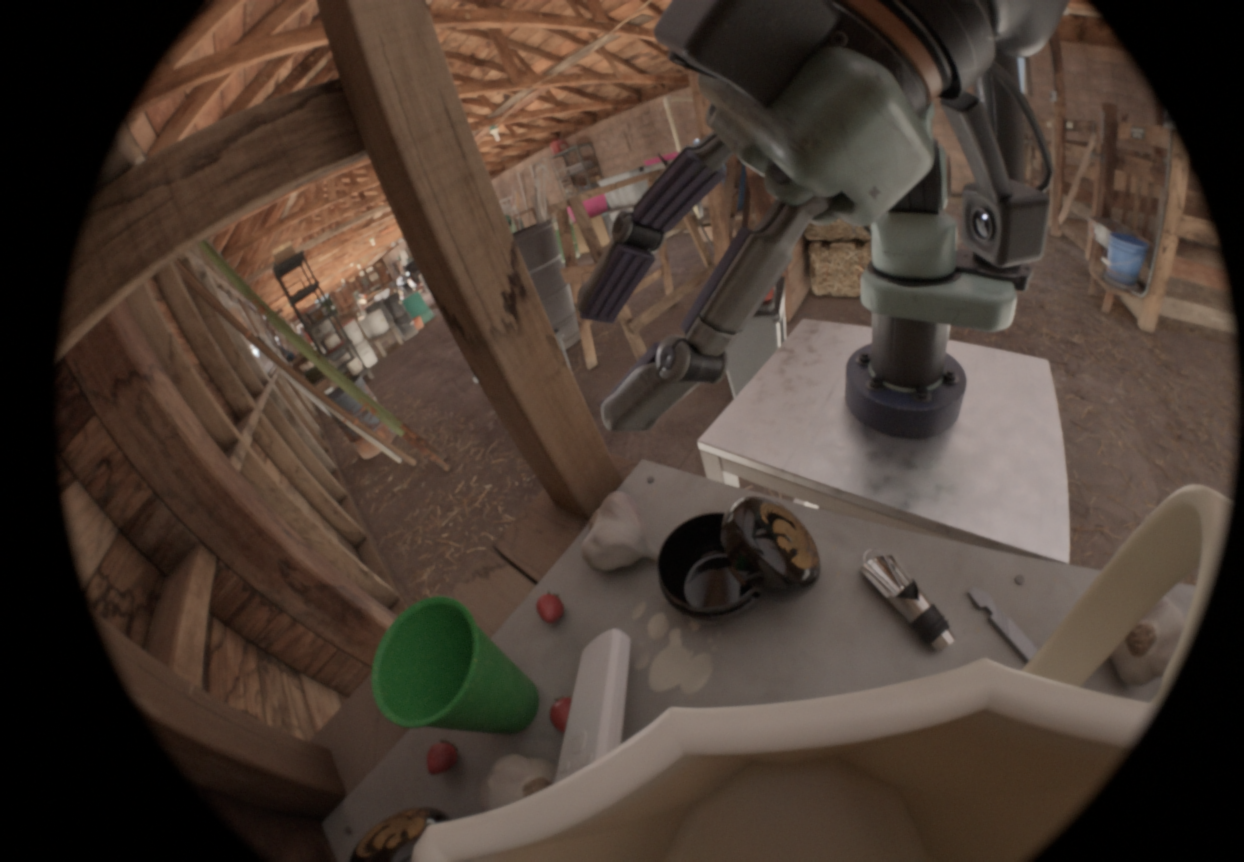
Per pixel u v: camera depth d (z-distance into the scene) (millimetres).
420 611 195
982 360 446
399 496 1804
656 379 101
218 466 335
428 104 173
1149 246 856
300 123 147
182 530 266
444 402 2650
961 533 283
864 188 59
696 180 98
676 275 3436
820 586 239
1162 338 866
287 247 2994
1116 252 1024
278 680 330
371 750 190
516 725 191
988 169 66
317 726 322
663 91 5412
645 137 6127
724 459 495
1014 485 286
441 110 181
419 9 140
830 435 442
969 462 333
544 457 317
